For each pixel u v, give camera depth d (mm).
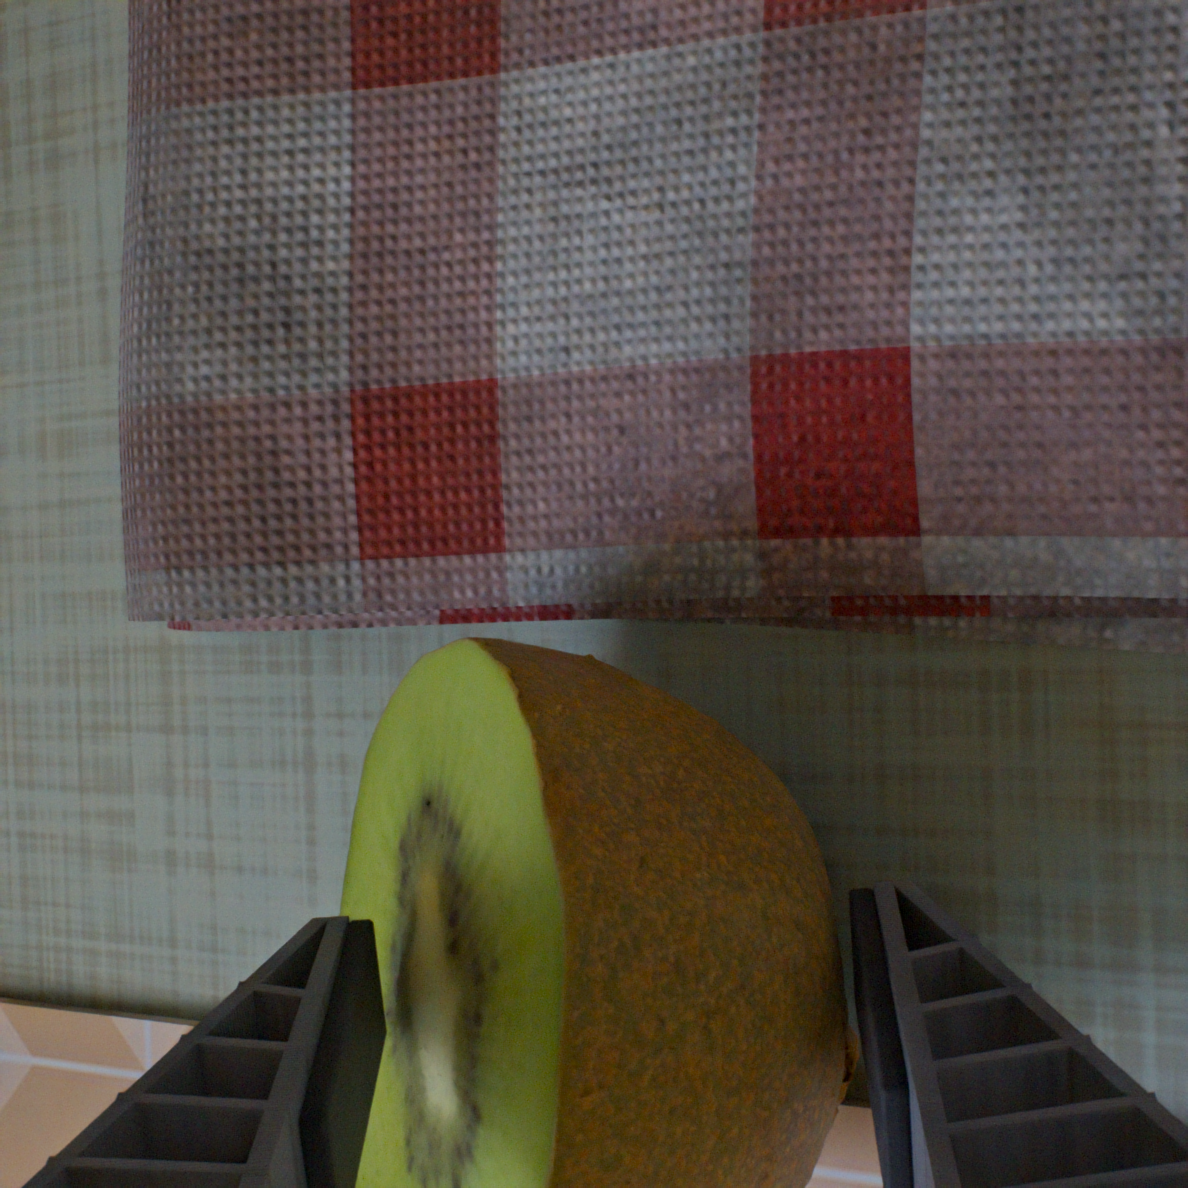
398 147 240
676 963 188
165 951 277
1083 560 200
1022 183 203
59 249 285
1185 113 195
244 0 243
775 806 205
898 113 210
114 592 281
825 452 214
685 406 223
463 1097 199
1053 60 202
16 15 288
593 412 229
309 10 242
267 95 243
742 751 210
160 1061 186
